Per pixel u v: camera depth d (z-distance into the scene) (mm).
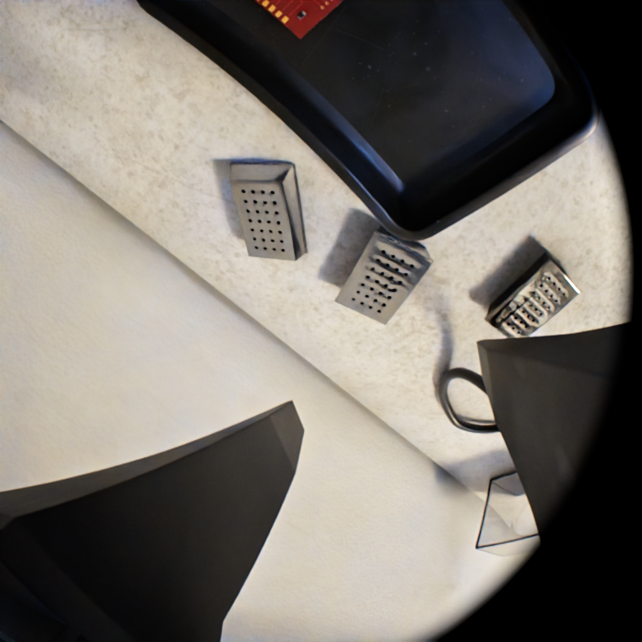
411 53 110
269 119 161
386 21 107
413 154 138
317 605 187
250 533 68
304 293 223
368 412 279
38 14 165
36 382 187
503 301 148
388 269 171
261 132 168
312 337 246
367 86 129
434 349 203
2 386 178
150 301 237
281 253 196
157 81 171
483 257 151
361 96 133
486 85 101
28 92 208
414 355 214
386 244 163
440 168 135
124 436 195
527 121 99
